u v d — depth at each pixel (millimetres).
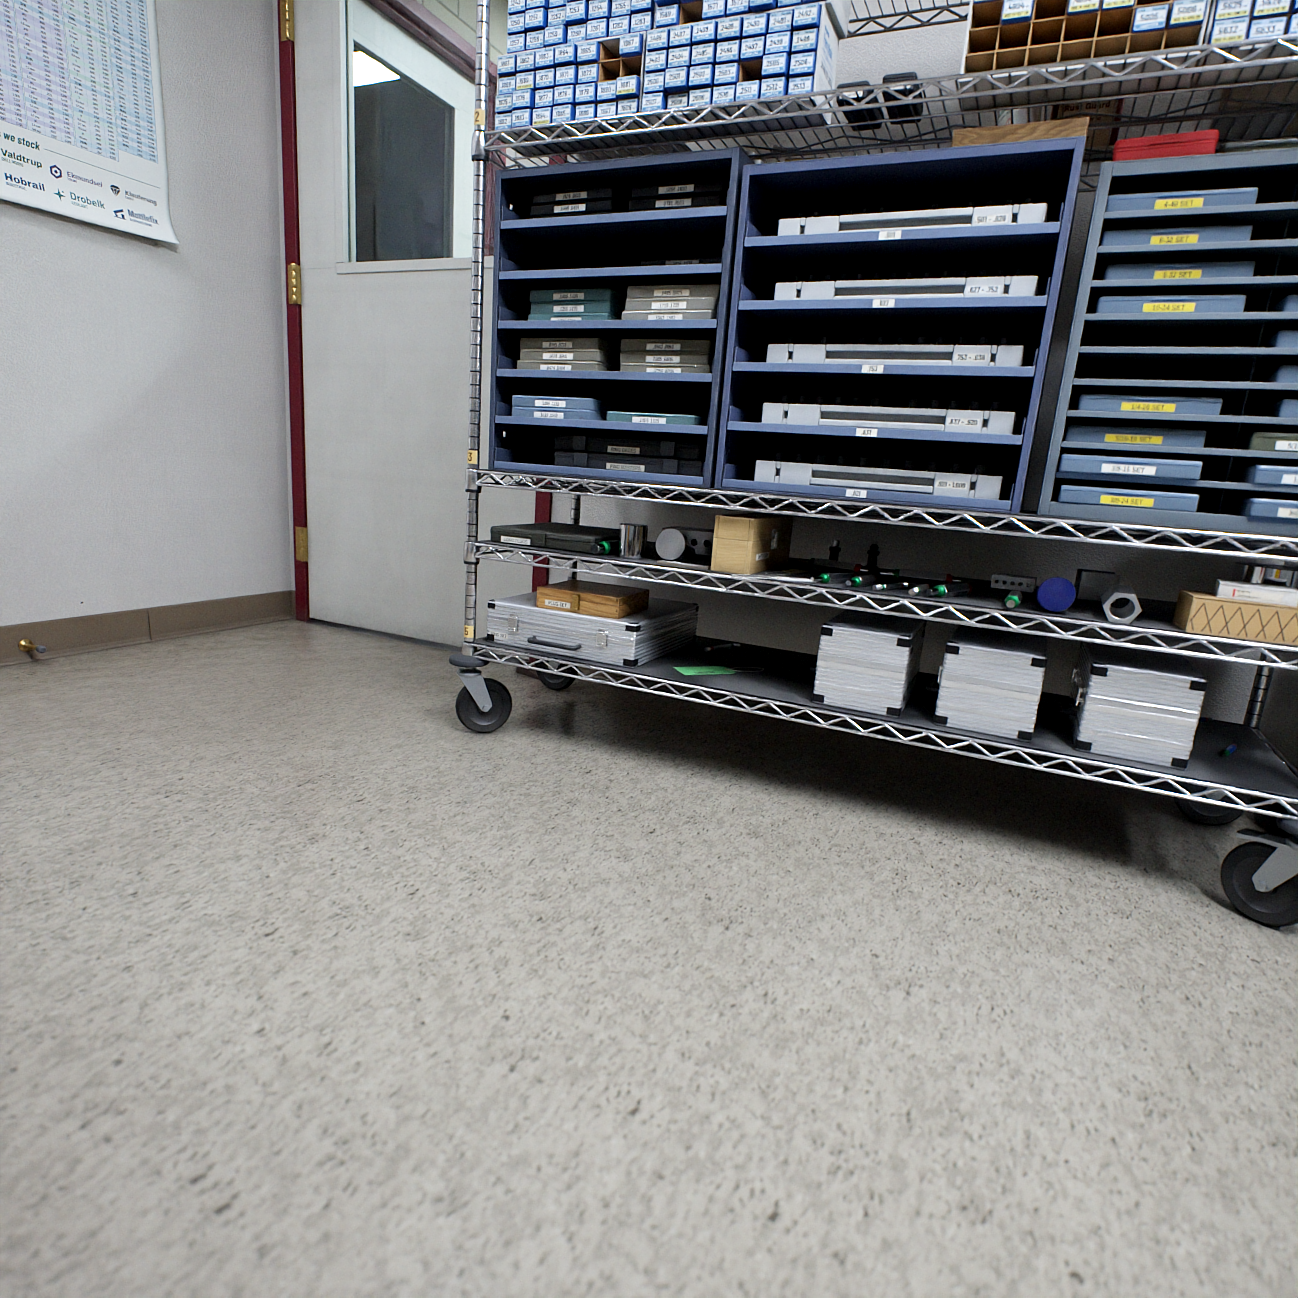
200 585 2513
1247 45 1061
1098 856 1423
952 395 1606
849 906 1192
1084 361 1362
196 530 2470
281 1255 619
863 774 1739
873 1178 728
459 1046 852
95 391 2144
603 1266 629
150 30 2118
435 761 1632
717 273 1452
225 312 2439
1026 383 1379
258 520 2663
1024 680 1320
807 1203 698
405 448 2506
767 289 1555
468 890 1158
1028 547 1816
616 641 1629
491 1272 618
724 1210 685
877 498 1363
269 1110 752
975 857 1383
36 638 2110
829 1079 844
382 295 2438
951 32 1700
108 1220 637
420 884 1164
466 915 1095
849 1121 791
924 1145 768
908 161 1251
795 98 1278
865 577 1442
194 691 1961
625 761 1710
